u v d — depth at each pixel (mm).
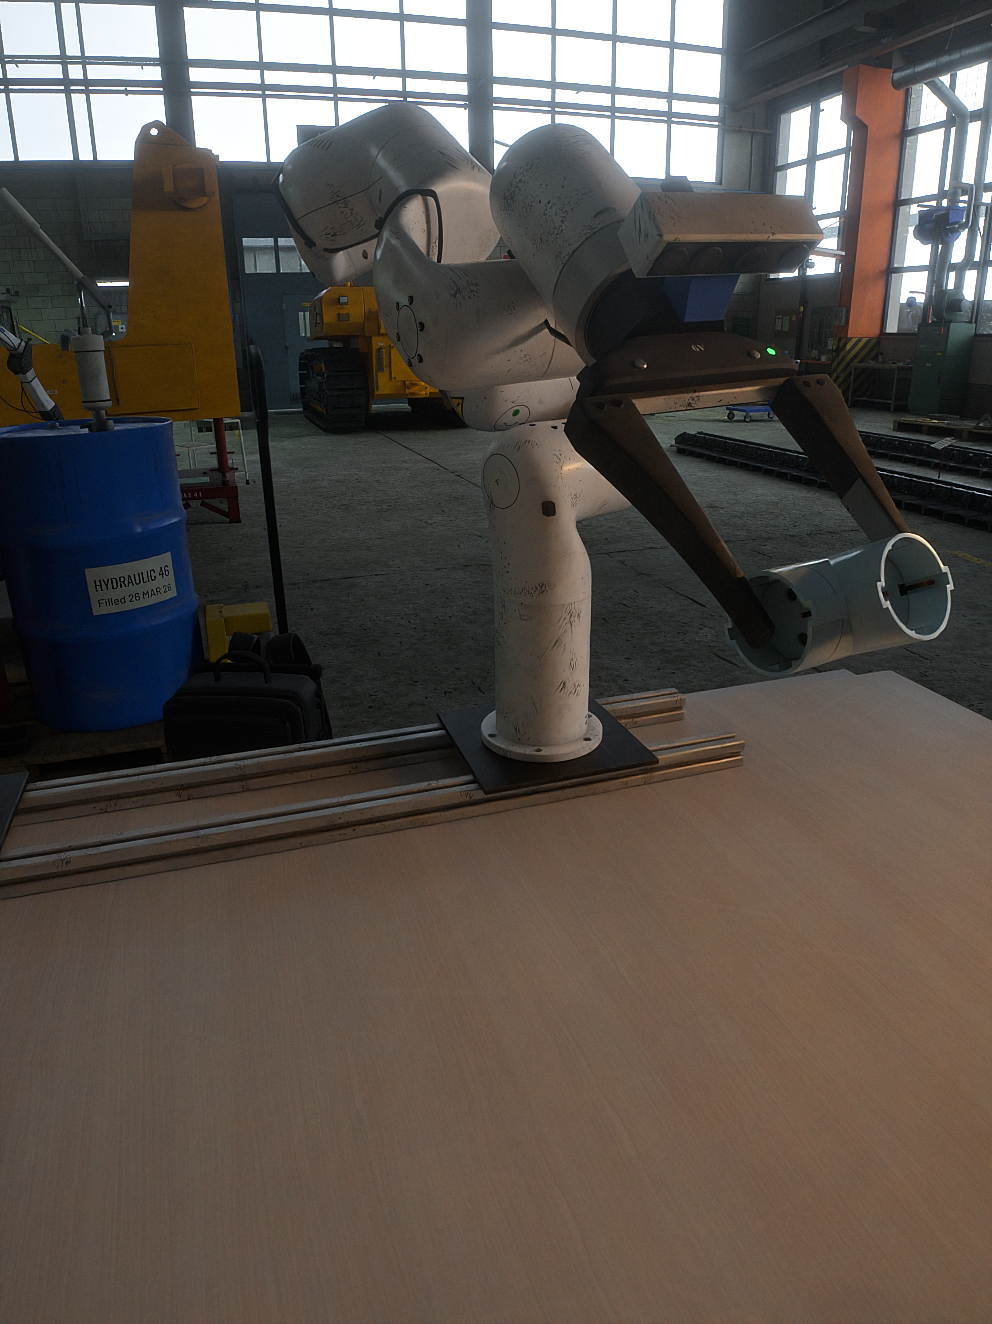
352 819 742
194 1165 446
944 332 12976
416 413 14612
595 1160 448
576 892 674
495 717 879
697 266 347
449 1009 556
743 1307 372
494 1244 404
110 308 2220
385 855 726
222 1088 495
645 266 339
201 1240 405
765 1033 530
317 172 621
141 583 2424
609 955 604
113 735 2472
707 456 8713
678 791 821
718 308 377
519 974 587
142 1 13051
